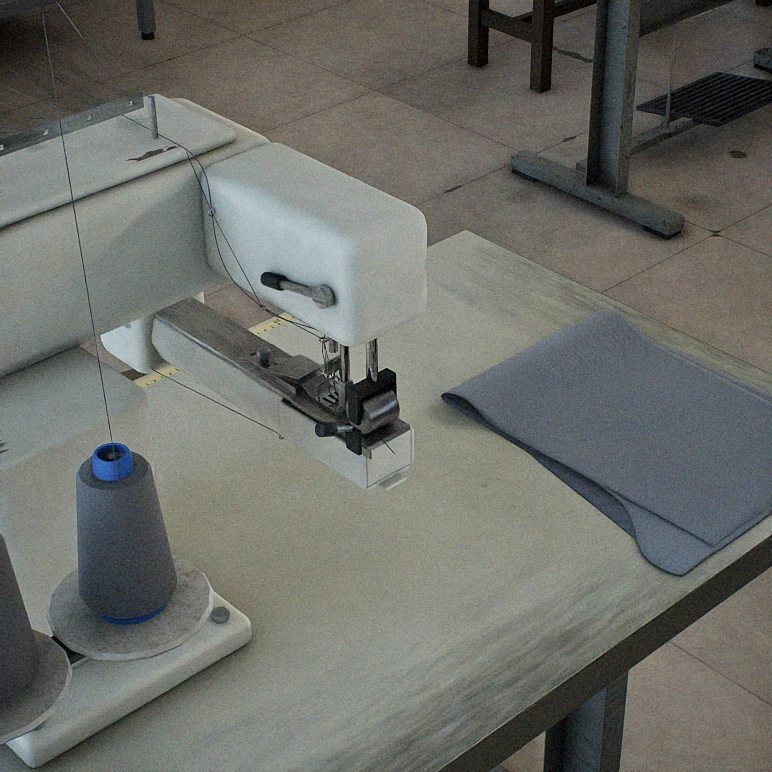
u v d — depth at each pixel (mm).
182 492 1560
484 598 1426
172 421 1662
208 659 1346
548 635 1385
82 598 994
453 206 3716
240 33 4641
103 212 1279
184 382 1723
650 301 3346
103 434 1233
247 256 1319
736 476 1566
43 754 1255
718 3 3685
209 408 1681
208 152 1349
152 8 4569
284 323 1823
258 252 1304
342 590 1437
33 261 1249
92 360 1299
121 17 4760
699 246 3543
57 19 4752
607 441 1618
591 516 1522
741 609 2543
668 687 2400
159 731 1295
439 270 1921
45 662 969
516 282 1895
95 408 1241
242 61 4464
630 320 1820
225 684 1339
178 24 4707
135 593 978
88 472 958
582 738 2039
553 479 1571
